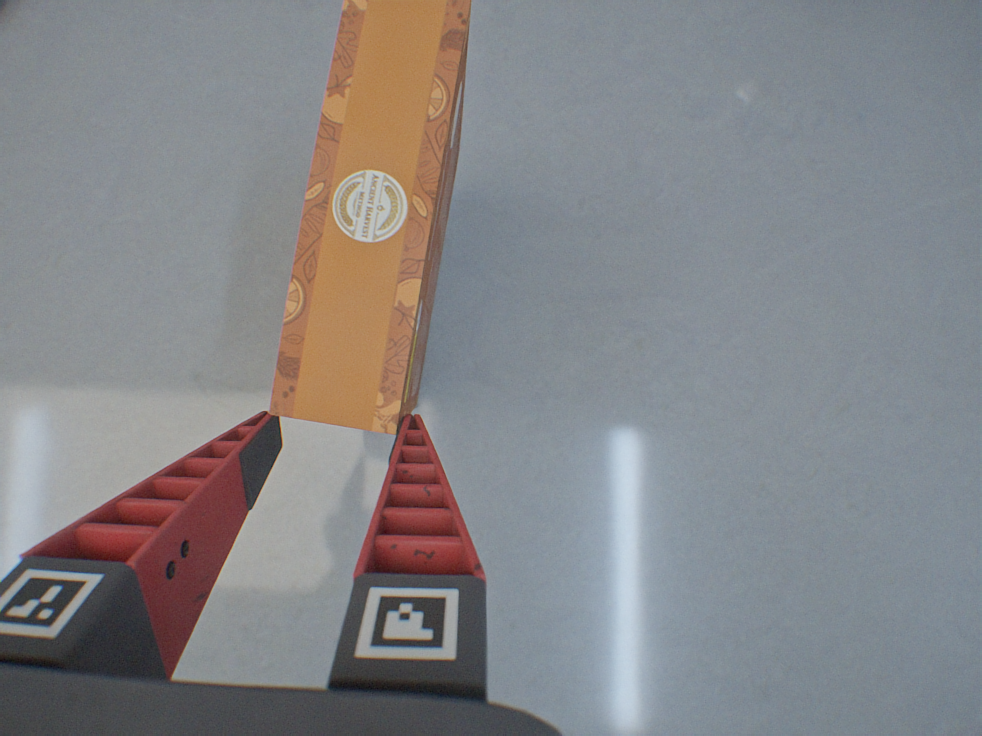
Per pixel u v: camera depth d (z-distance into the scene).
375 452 0.326
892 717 0.330
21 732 0.062
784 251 0.376
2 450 0.304
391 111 0.171
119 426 0.313
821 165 0.391
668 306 0.360
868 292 0.377
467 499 0.327
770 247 0.375
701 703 0.320
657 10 0.399
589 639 0.320
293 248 0.341
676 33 0.397
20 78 0.342
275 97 0.357
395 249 0.171
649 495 0.338
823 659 0.332
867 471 0.355
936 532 0.353
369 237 0.171
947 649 0.341
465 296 0.347
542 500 0.331
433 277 0.248
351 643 0.088
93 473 0.308
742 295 0.367
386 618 0.092
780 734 0.321
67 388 0.314
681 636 0.326
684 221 0.371
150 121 0.346
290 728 0.066
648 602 0.327
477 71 0.375
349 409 0.171
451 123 0.185
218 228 0.339
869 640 0.337
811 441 0.355
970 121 0.415
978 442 0.368
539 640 0.318
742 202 0.379
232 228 0.340
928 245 0.390
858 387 0.365
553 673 0.315
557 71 0.381
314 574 0.311
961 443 0.366
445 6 0.172
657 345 0.355
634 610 0.326
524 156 0.367
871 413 0.362
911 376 0.370
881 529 0.350
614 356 0.351
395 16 0.171
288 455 0.321
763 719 0.322
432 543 0.113
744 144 0.387
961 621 0.345
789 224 0.380
